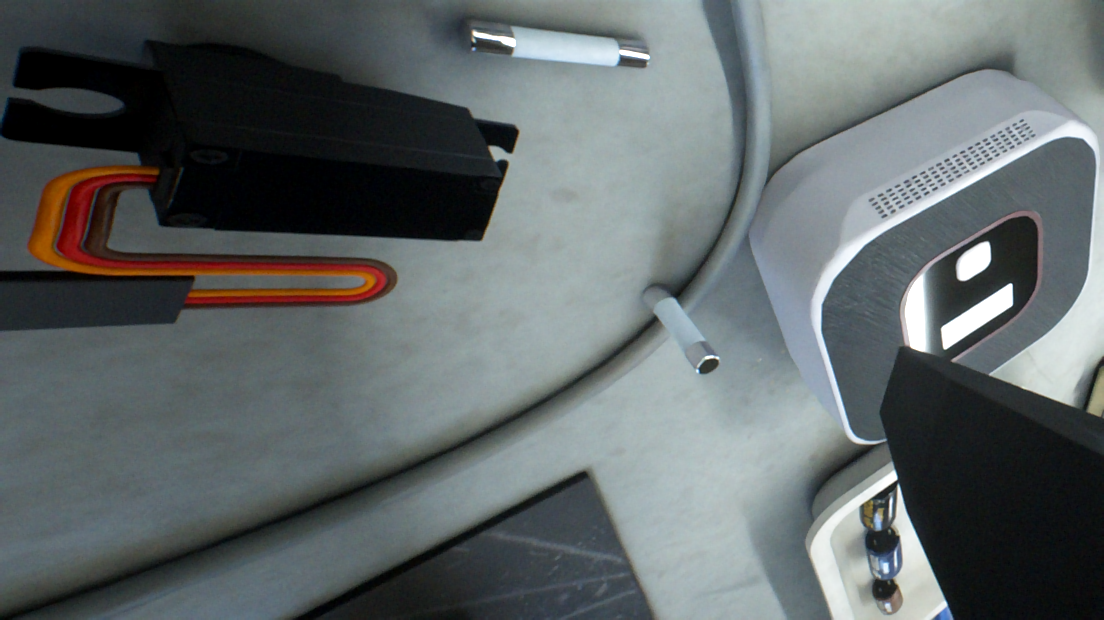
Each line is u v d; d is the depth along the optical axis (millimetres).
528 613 282
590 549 283
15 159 158
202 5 155
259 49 161
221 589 220
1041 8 279
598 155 206
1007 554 87
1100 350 476
